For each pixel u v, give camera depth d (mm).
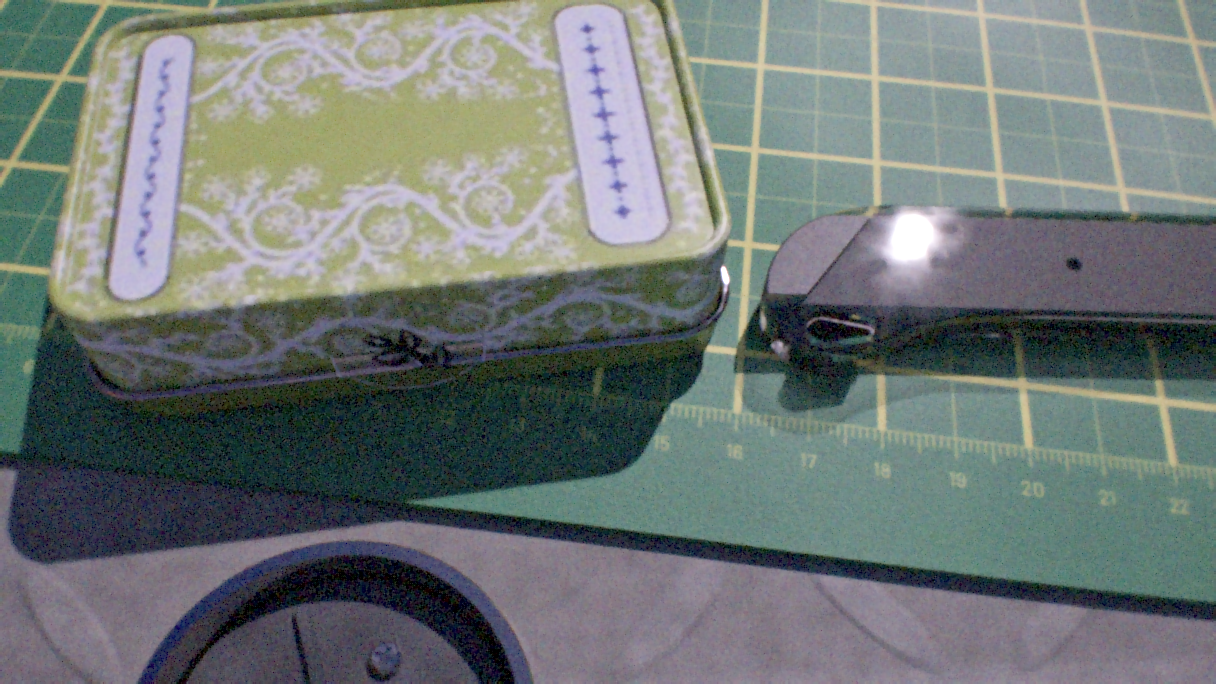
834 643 160
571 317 169
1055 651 160
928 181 209
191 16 188
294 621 136
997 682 157
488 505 169
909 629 162
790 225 202
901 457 175
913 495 171
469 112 179
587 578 165
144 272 159
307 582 139
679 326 176
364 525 169
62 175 205
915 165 212
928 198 207
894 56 229
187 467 171
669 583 165
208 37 188
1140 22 238
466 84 182
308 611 136
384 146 174
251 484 170
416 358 170
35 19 231
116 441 174
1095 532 168
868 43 231
